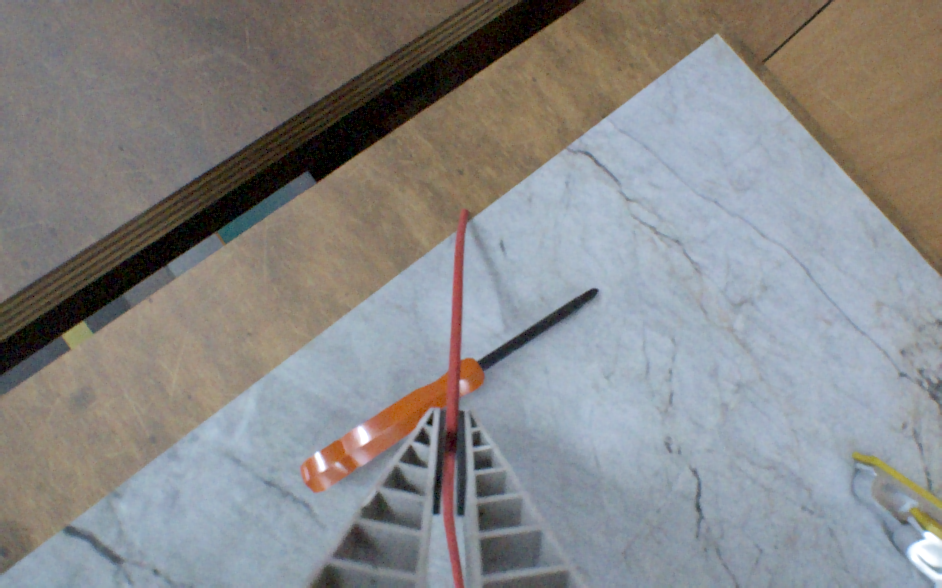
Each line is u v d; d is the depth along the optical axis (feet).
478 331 0.552
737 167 0.630
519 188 0.590
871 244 0.631
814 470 0.565
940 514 0.541
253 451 0.502
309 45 0.599
